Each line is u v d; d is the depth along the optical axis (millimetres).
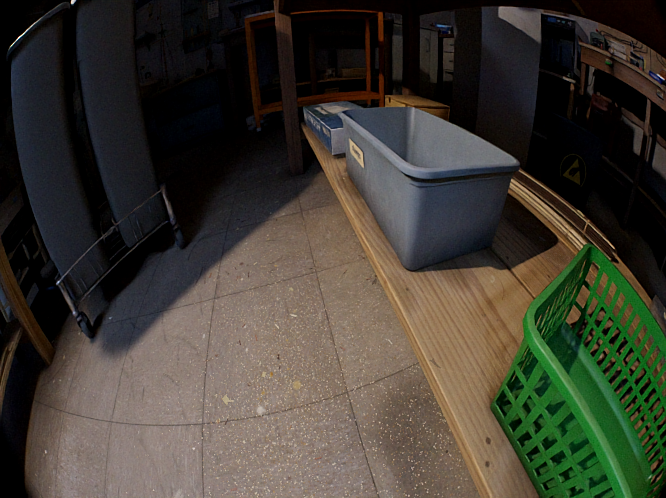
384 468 307
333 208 890
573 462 65
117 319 511
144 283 634
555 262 287
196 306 567
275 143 1642
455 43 1404
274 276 644
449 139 401
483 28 801
